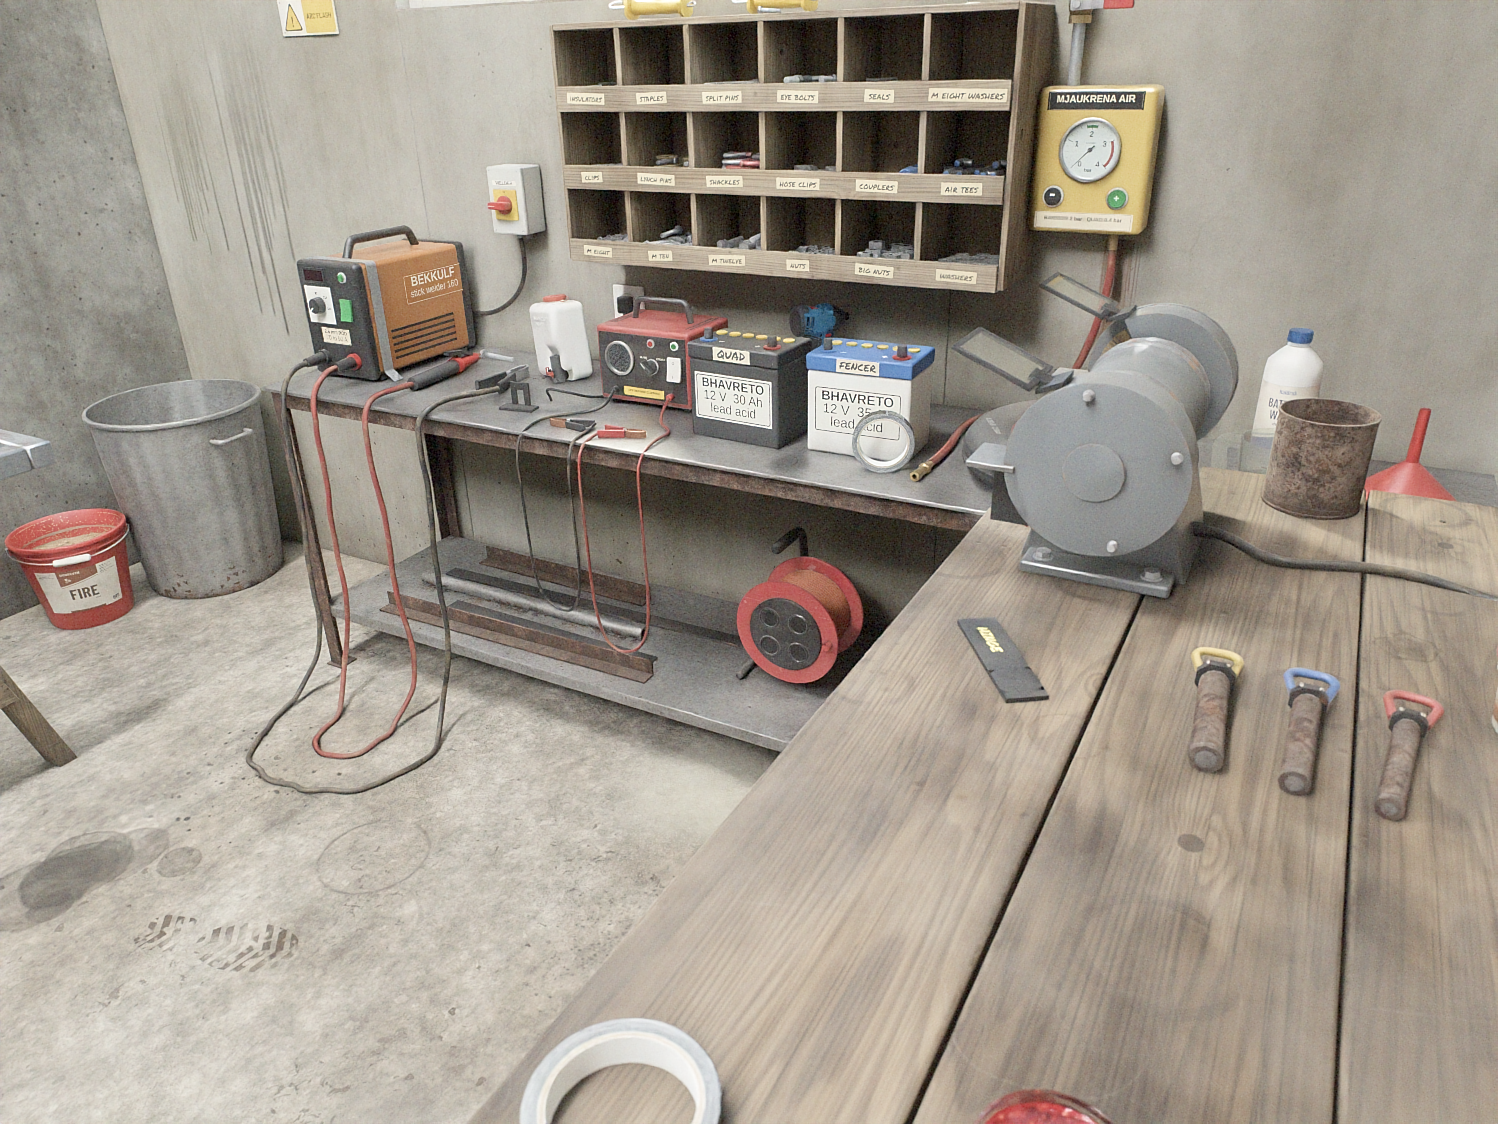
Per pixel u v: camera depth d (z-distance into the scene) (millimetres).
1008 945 697
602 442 2058
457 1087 1639
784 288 2296
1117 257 1942
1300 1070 607
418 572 2889
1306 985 661
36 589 2965
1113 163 1806
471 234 2661
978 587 1159
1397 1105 585
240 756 2444
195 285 3273
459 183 2617
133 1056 1707
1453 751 872
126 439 2920
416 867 2091
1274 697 951
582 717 2551
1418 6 1597
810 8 1930
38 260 2990
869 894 741
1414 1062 609
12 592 3098
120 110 3108
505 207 2442
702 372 2015
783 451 1983
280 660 2836
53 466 3132
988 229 2020
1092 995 658
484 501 3019
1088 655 1024
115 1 2957
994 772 862
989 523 1314
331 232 2898
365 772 2376
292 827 2211
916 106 1816
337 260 2427
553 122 2417
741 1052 627
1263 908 720
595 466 2762
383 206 2769
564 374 2440
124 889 2056
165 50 2936
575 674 2388
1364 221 1736
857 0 1989
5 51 2821
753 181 2017
